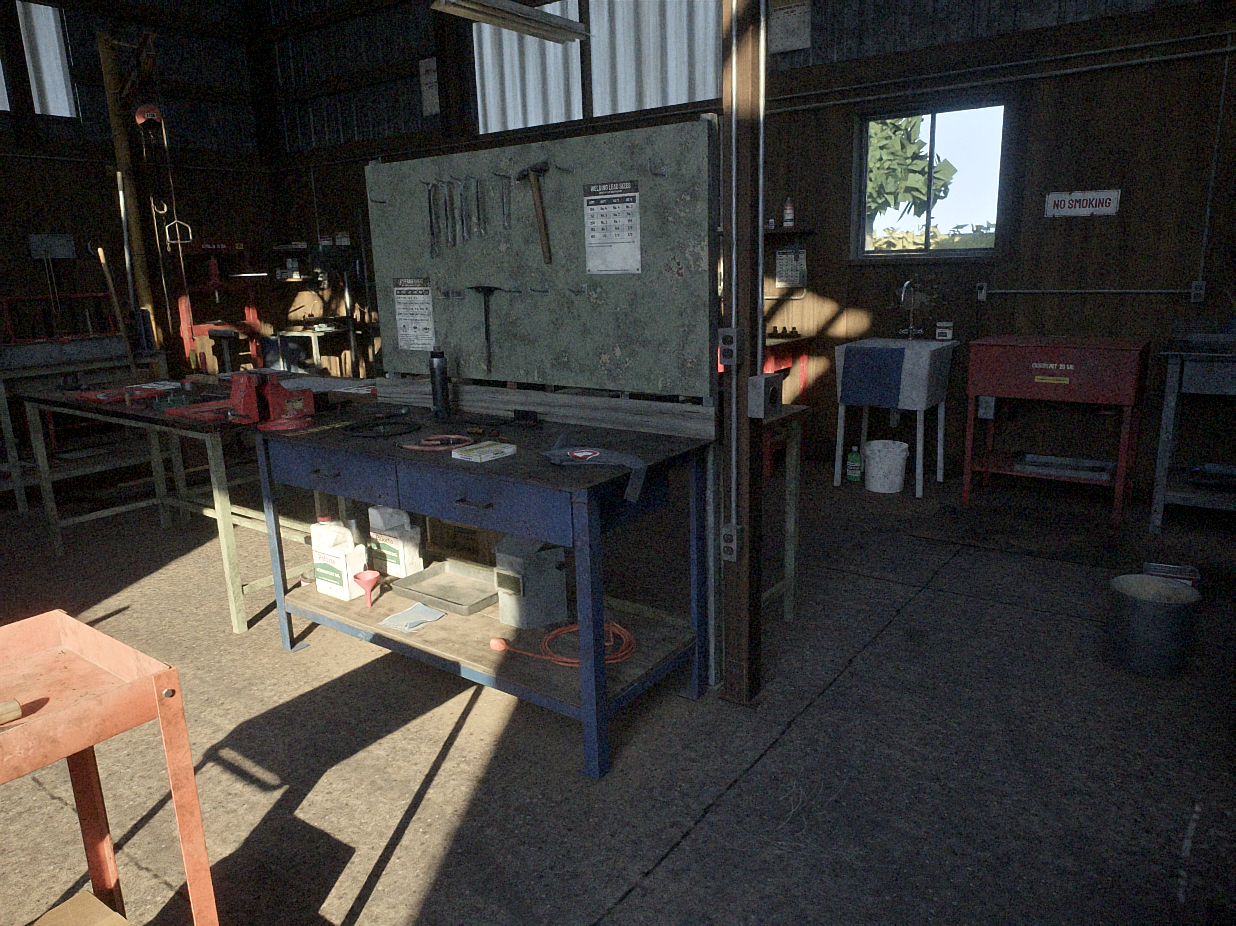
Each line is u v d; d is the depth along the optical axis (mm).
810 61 5531
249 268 8448
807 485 5270
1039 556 3933
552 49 6717
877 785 2300
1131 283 4574
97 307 7636
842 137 5303
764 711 2688
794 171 5545
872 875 1970
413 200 3183
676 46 6087
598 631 2279
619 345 2759
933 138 5147
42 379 5293
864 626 3273
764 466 5467
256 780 2409
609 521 2375
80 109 7568
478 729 2636
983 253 5106
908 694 2764
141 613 3612
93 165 7530
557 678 2483
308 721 2713
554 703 2412
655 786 2325
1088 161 4577
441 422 3015
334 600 3113
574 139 2699
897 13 5181
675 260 2572
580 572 2241
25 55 7194
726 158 2391
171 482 5569
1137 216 4497
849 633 3217
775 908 1880
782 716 2656
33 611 3669
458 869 2031
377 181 3278
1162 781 2279
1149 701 2677
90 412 3699
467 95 7305
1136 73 4375
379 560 3356
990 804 2207
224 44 8531
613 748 2511
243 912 1916
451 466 2381
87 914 1463
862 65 5308
